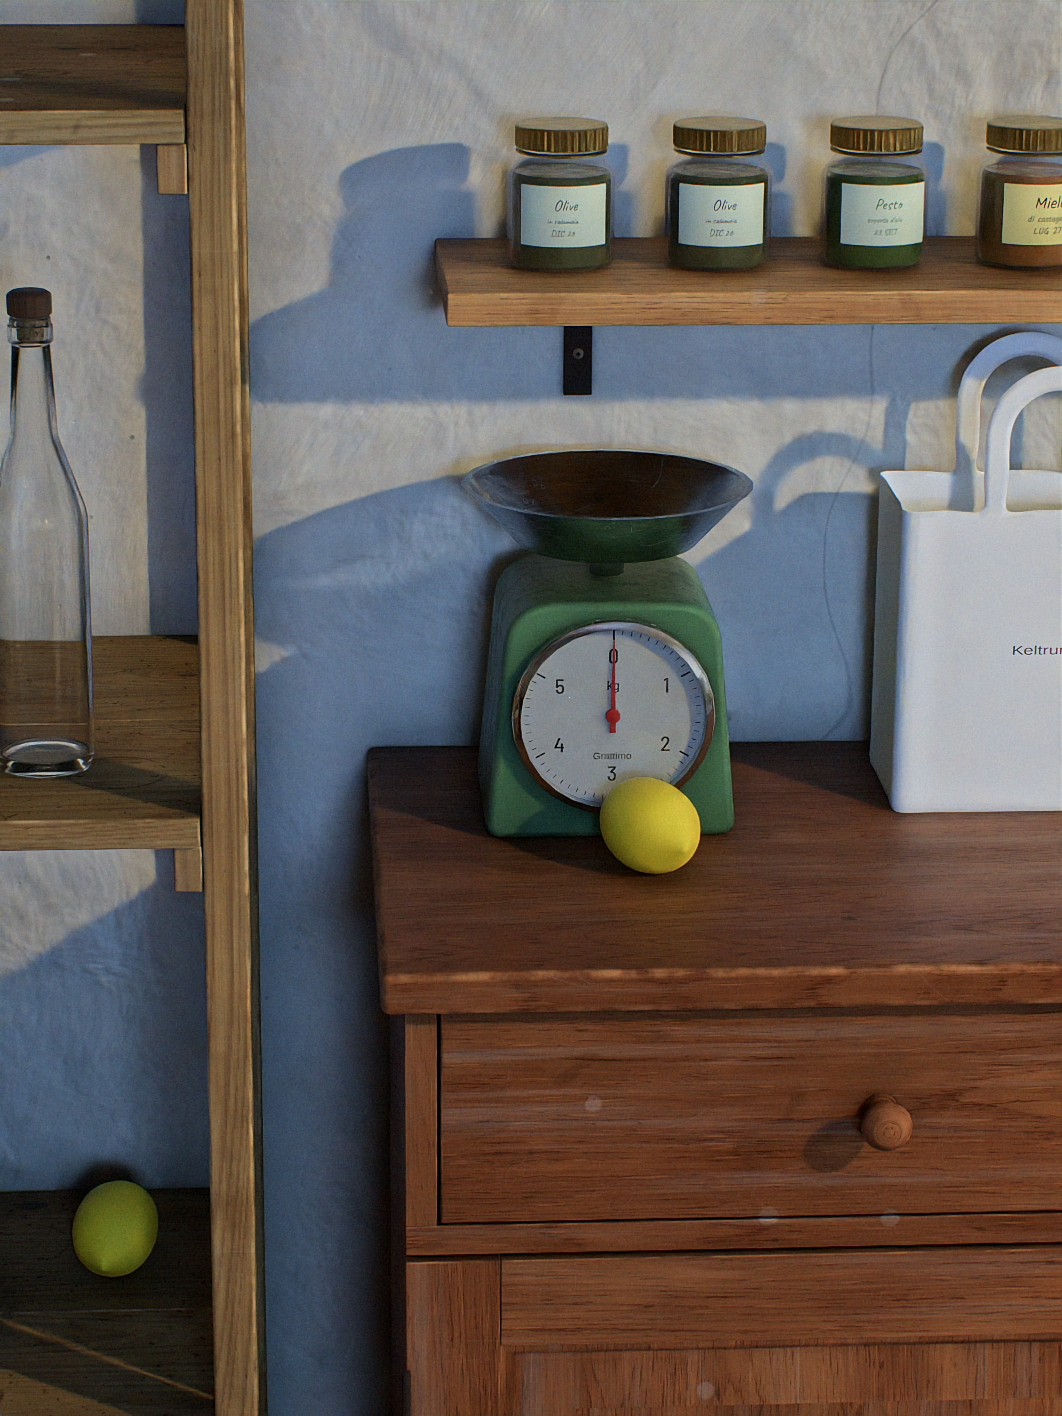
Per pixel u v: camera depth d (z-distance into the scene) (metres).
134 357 2.567
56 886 2.683
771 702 2.672
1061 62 2.544
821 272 2.440
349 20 2.505
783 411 2.608
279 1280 2.790
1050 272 2.445
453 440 2.600
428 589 2.633
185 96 2.174
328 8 2.502
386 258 2.557
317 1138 2.756
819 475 2.623
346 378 2.581
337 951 2.712
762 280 2.412
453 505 2.615
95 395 2.574
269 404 2.584
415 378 2.584
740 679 2.666
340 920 2.705
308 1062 2.737
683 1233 2.320
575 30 2.517
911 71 2.540
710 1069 2.286
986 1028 2.289
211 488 2.191
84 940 2.697
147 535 2.607
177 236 2.543
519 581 2.487
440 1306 2.324
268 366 2.575
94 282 2.549
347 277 2.559
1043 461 2.630
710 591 2.645
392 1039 2.627
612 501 2.534
